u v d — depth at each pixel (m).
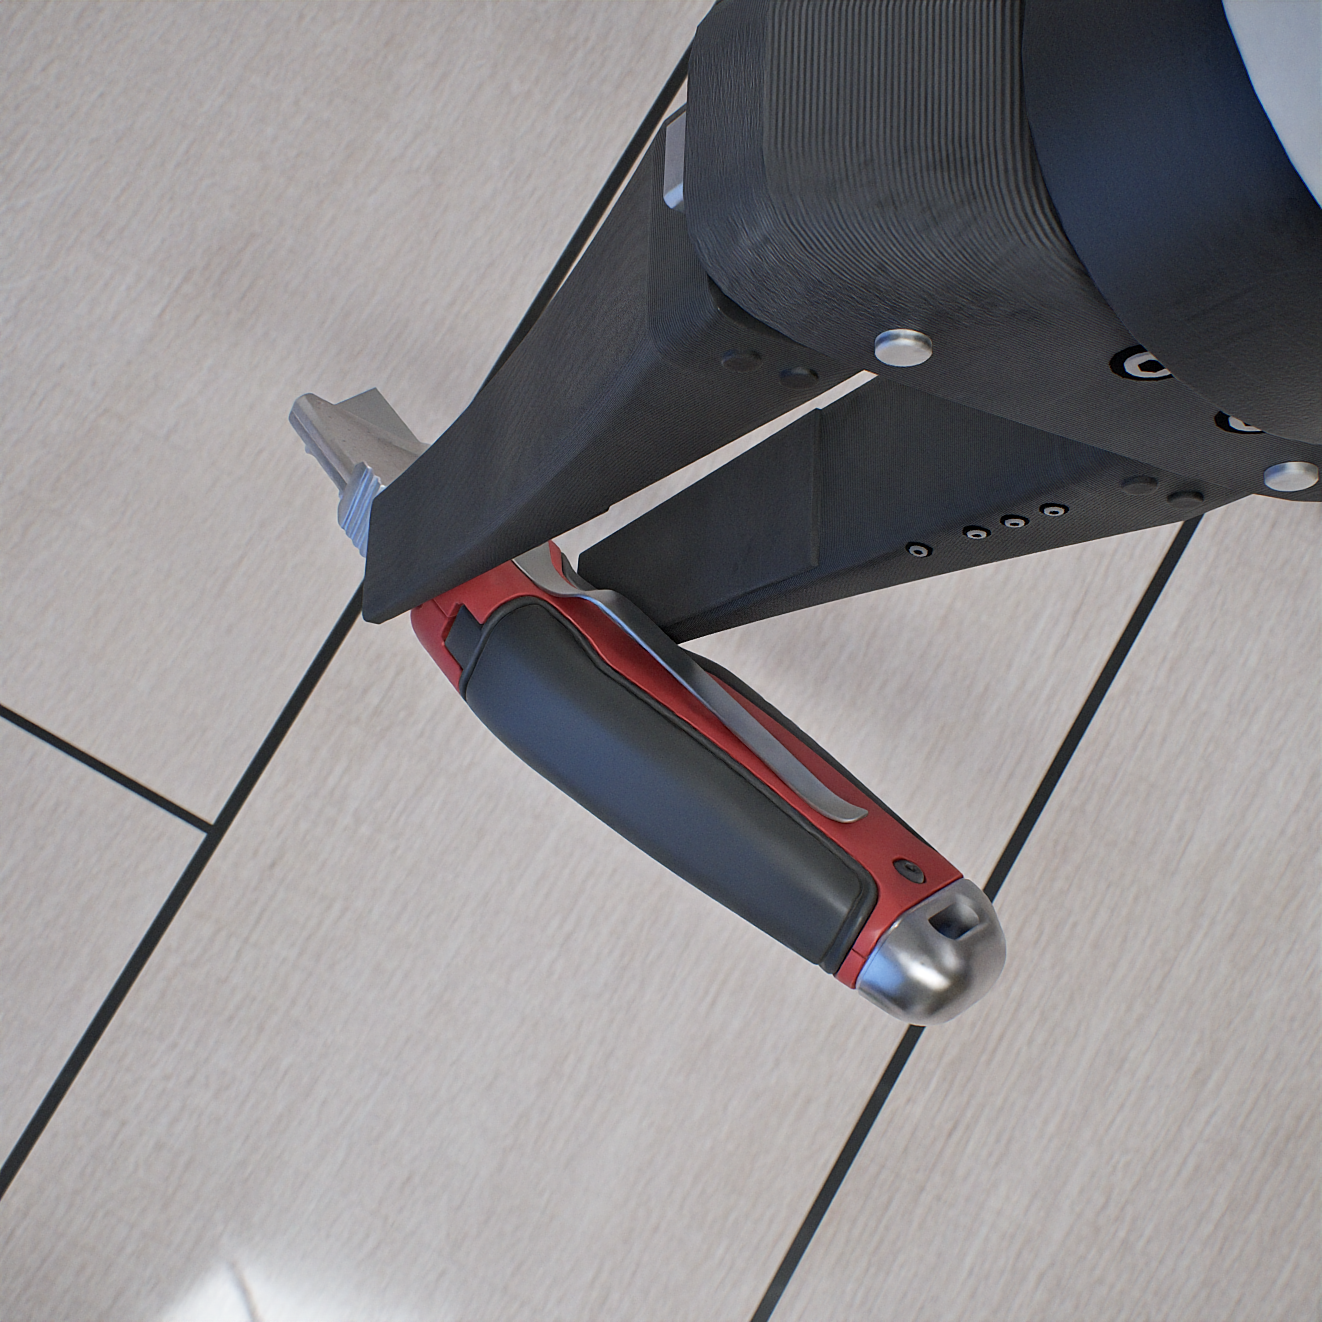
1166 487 0.266
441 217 0.588
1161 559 0.569
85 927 0.553
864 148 0.210
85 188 0.590
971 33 0.213
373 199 0.589
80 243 0.588
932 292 0.212
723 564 0.326
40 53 0.598
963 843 0.556
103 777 0.560
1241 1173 0.540
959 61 0.212
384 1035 0.548
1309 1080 0.544
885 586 0.309
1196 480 0.263
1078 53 0.201
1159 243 0.198
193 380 0.580
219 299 0.584
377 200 0.589
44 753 0.562
